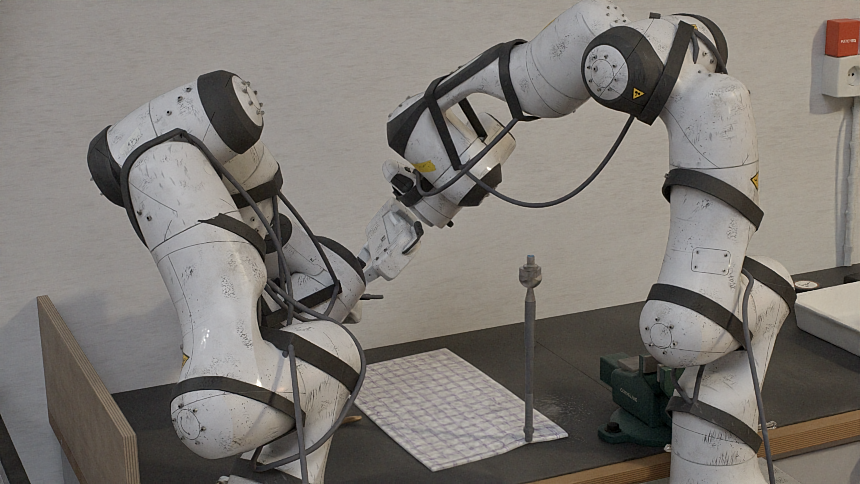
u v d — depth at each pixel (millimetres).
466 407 2441
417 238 2199
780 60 2935
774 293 1911
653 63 1813
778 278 1912
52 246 2437
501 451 2278
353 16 2548
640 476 2236
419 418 2402
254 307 1657
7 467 1987
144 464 2268
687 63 1853
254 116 1763
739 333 1854
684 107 1829
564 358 2653
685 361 1830
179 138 1741
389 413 2424
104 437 2026
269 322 2003
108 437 1997
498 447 2290
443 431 2353
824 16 2951
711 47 1887
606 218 2862
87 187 2436
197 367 1617
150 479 2218
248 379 1613
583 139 2797
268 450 1725
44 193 2409
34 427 2503
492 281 2794
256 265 1682
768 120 2960
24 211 2404
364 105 2598
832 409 2415
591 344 2717
